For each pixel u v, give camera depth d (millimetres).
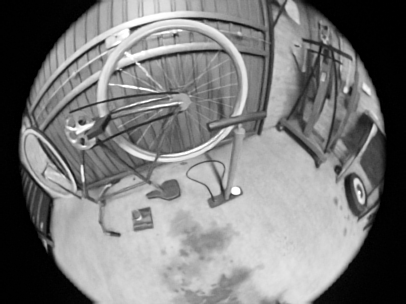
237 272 398
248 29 453
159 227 635
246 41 531
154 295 264
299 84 971
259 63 677
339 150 776
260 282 309
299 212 579
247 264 426
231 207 712
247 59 643
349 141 579
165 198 749
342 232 258
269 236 526
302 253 355
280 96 1015
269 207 667
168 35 400
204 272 420
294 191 707
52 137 340
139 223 630
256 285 300
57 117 317
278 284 252
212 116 896
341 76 374
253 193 763
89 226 540
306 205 597
